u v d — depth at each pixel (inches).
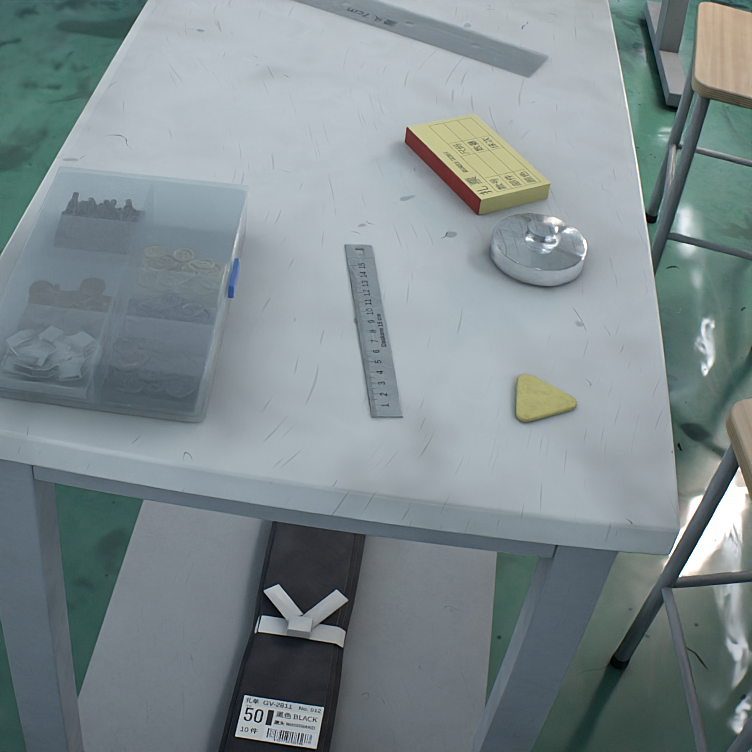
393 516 27.61
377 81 42.80
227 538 54.30
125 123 39.95
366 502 27.51
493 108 41.61
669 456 28.30
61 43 109.24
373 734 45.84
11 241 34.59
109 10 114.93
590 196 37.43
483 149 38.34
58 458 28.61
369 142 39.49
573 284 33.78
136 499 66.40
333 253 34.62
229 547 53.87
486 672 48.33
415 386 30.27
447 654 49.15
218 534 54.48
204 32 45.39
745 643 57.84
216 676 48.11
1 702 55.04
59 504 65.84
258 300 32.83
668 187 80.37
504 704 32.77
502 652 58.29
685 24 118.65
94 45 109.06
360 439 28.73
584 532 26.87
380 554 53.72
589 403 29.84
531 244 34.07
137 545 53.77
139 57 43.65
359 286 33.39
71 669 37.75
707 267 85.13
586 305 33.03
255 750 44.31
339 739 45.64
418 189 37.39
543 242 33.96
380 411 29.46
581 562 28.85
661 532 26.47
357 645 49.56
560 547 28.67
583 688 56.22
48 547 33.08
